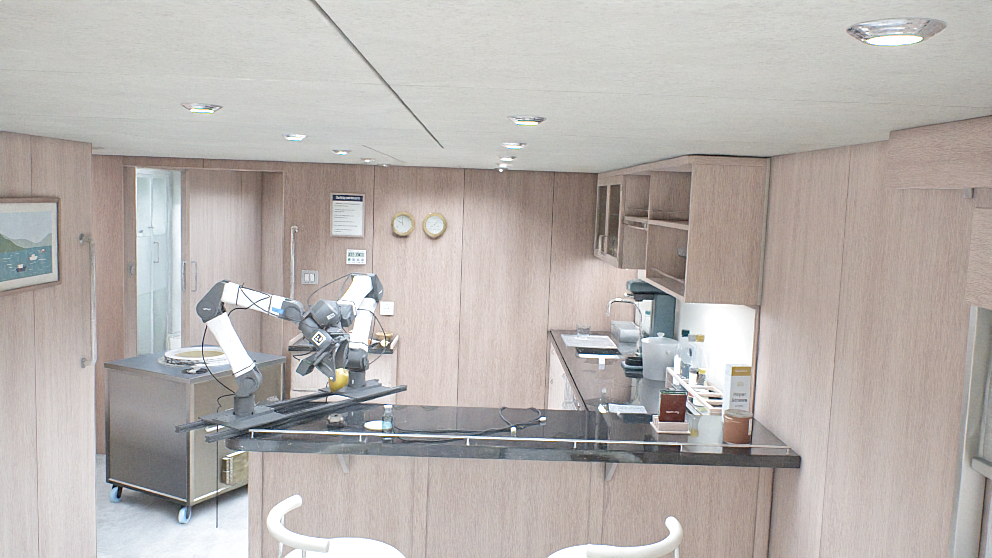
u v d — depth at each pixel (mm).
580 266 5162
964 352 1655
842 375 2209
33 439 3221
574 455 2454
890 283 1965
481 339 5199
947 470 1700
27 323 3150
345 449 2442
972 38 807
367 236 5125
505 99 1450
